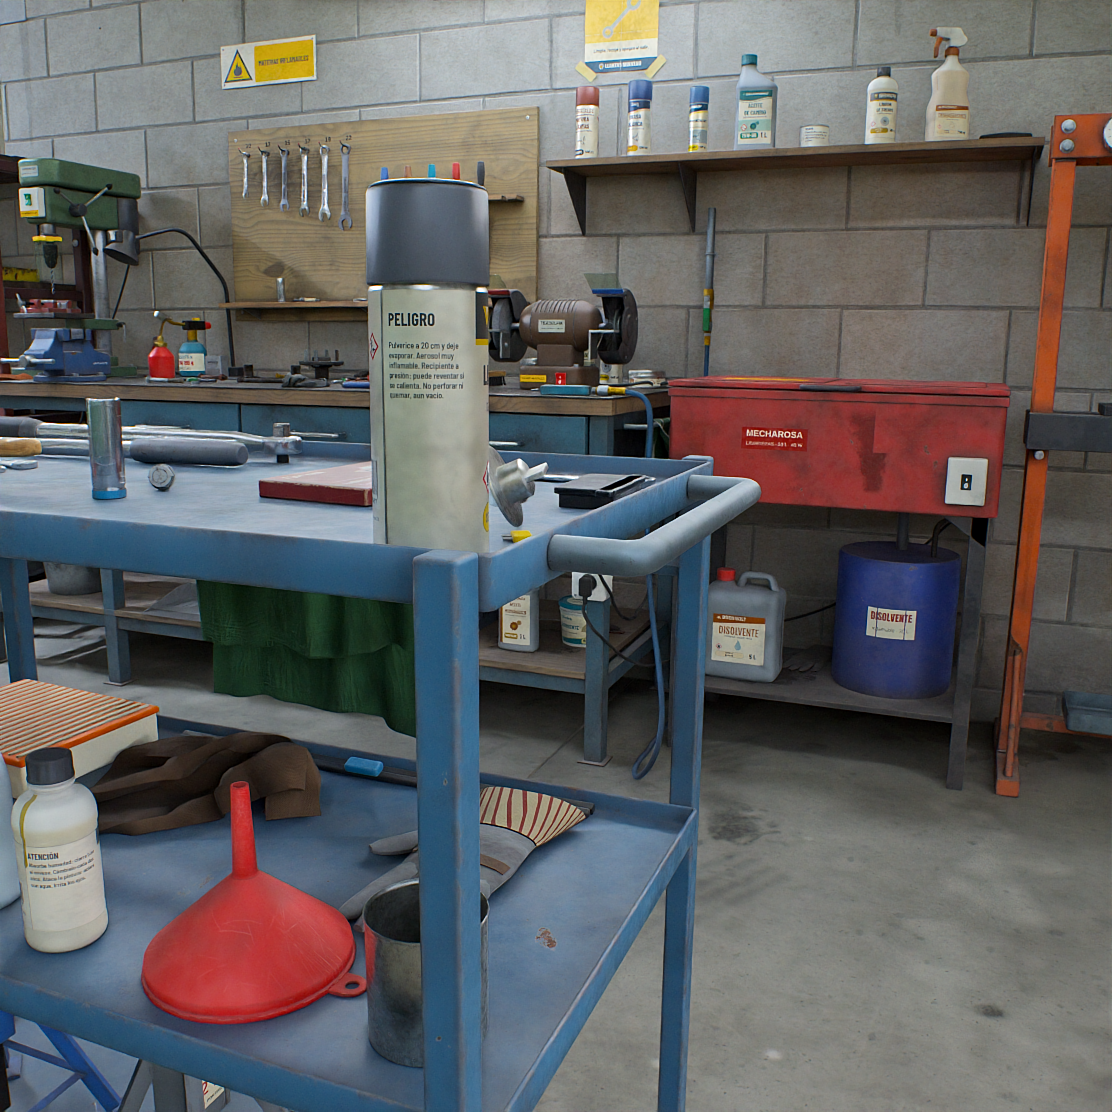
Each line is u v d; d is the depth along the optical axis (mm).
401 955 644
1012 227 2596
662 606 3049
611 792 2389
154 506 765
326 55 3191
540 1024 705
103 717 1138
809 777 2481
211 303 3515
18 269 3451
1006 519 2727
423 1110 597
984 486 2220
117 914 831
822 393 2333
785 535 2949
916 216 2670
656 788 2413
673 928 1035
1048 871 2035
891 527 2839
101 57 3497
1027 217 2544
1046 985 1665
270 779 1000
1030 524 2412
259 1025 698
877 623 2483
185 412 2786
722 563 2920
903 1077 1453
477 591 512
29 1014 711
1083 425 2294
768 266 2829
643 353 3002
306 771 1007
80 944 777
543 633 2847
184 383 2907
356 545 540
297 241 3323
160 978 719
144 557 594
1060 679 2751
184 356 3394
